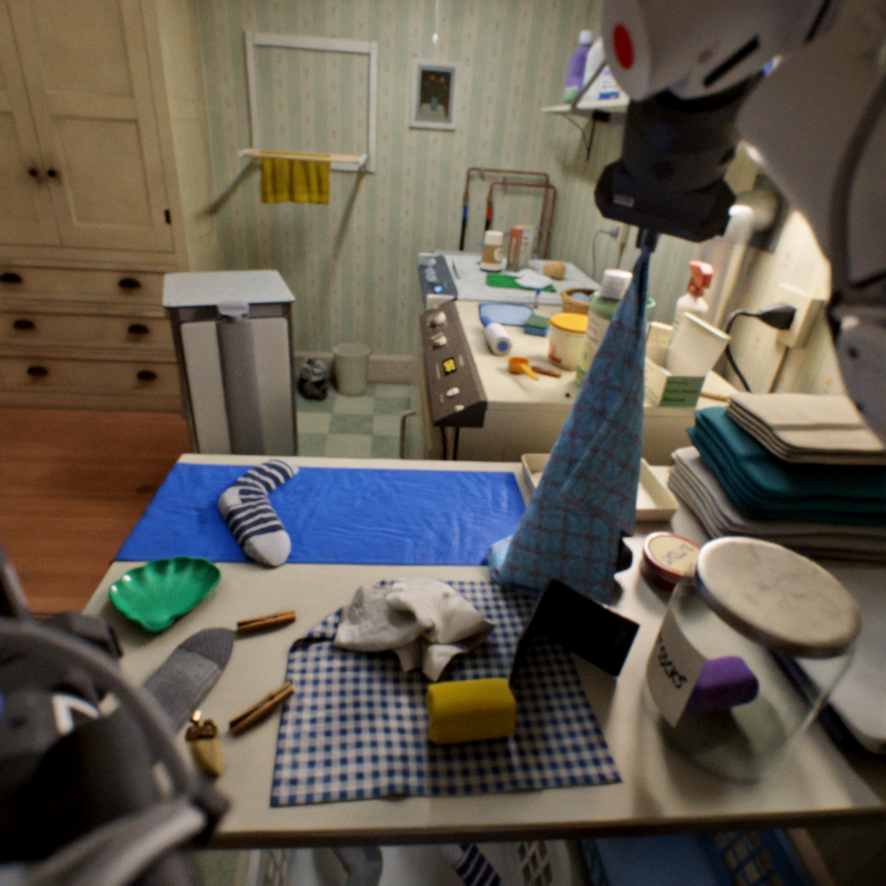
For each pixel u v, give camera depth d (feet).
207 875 3.811
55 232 8.097
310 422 9.696
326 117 9.022
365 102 8.952
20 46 6.983
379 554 2.698
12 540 6.586
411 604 2.157
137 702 0.538
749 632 1.606
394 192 9.644
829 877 3.522
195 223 8.666
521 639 1.907
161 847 0.510
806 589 1.747
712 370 4.807
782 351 4.136
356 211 9.757
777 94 0.925
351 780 1.756
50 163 7.656
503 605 2.465
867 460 2.660
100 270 8.427
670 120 1.220
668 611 1.934
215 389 6.255
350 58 8.645
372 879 3.532
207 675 1.995
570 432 2.250
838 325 0.832
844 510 2.684
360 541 2.771
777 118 0.933
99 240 8.193
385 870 3.910
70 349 8.970
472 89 8.955
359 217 9.809
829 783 1.847
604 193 1.653
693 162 1.307
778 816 1.753
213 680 2.013
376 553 2.702
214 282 6.848
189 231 8.390
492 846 4.093
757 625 1.597
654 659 1.989
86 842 0.502
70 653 0.524
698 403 3.938
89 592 5.975
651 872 4.005
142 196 7.967
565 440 2.274
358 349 10.851
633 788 1.796
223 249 9.928
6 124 7.416
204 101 8.801
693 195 1.470
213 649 2.094
